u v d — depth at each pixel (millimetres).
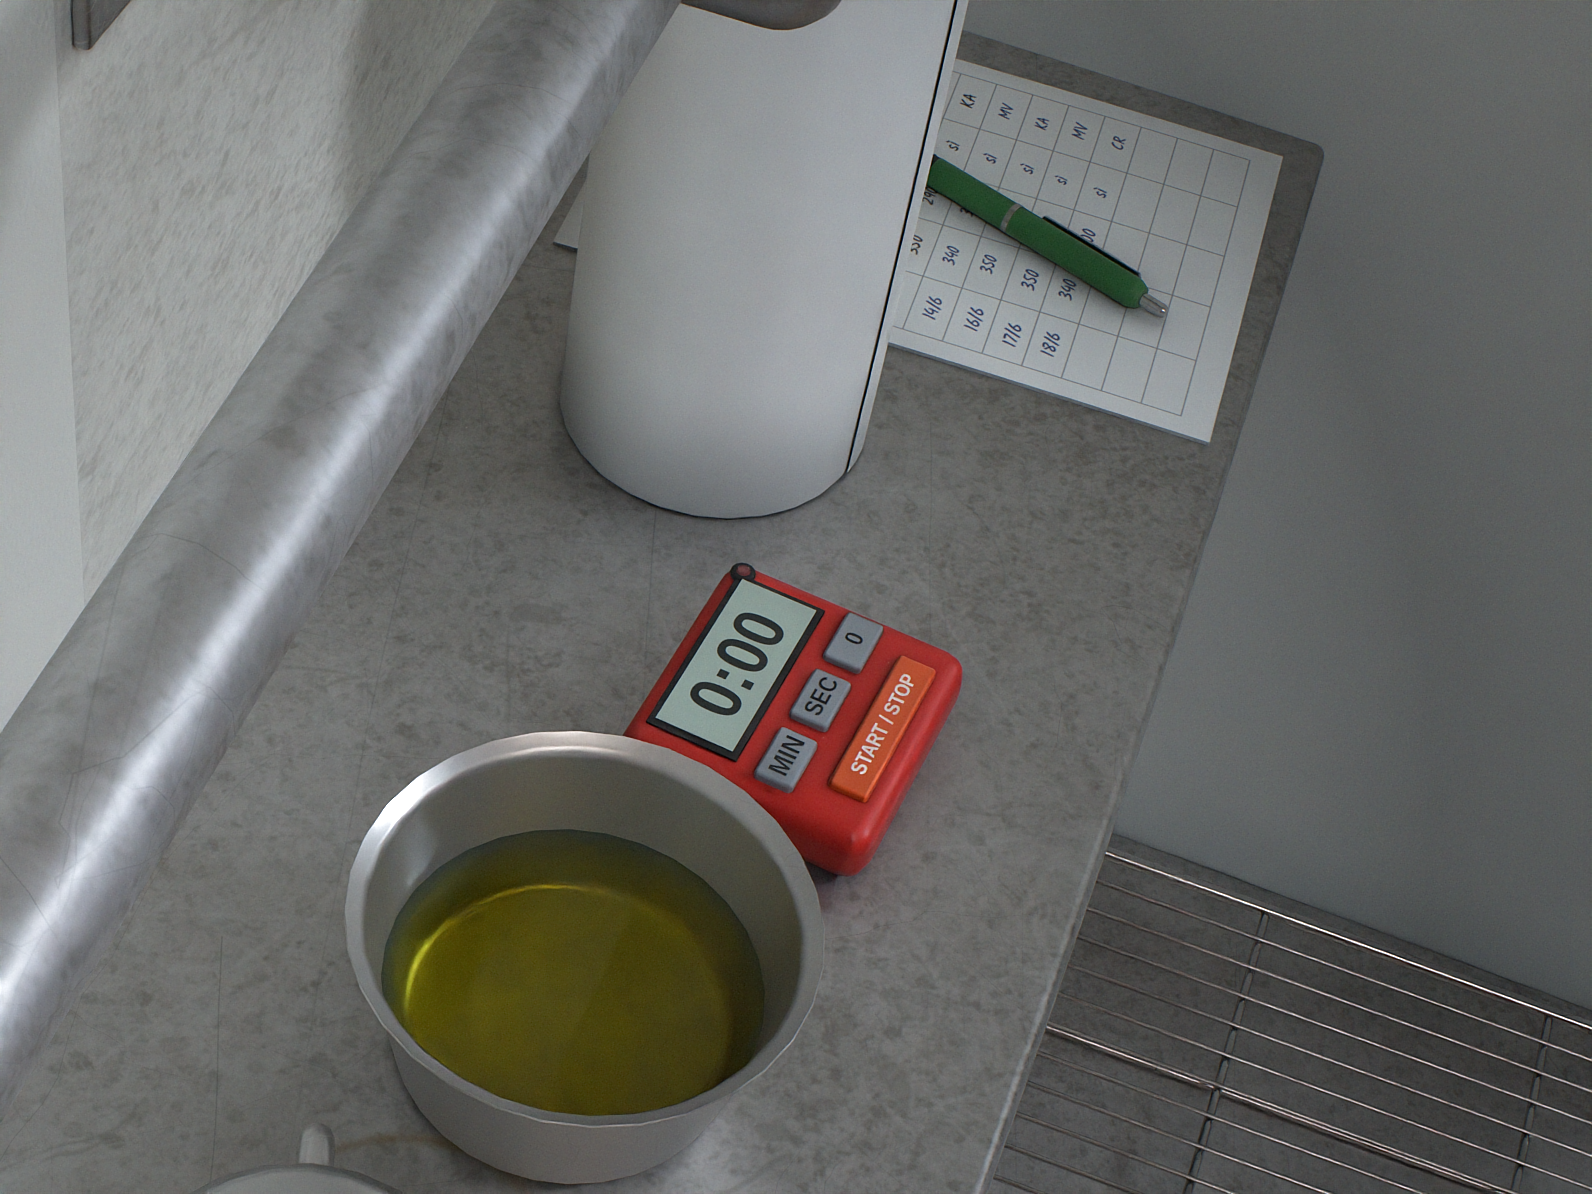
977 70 929
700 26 676
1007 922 718
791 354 751
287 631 361
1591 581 1039
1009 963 710
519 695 762
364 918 657
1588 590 1043
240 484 361
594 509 804
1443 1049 1166
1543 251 945
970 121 912
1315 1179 1127
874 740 725
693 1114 639
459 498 806
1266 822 1217
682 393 767
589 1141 638
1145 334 851
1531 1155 1133
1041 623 780
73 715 338
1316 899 1238
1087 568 793
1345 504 1069
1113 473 816
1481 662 1094
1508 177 930
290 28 647
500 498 806
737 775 722
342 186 727
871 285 744
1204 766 1209
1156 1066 1157
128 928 715
